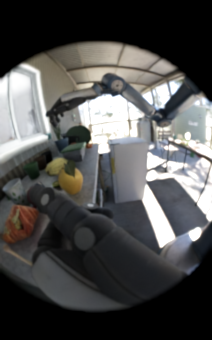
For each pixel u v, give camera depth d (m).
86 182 0.417
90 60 1.157
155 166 2.206
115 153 1.071
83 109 3.571
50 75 0.940
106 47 0.675
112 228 0.053
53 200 0.072
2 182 0.420
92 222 0.052
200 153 0.817
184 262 0.346
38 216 0.280
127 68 1.362
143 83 2.206
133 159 1.094
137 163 1.115
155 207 1.214
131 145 1.016
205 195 1.031
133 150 1.042
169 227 0.896
